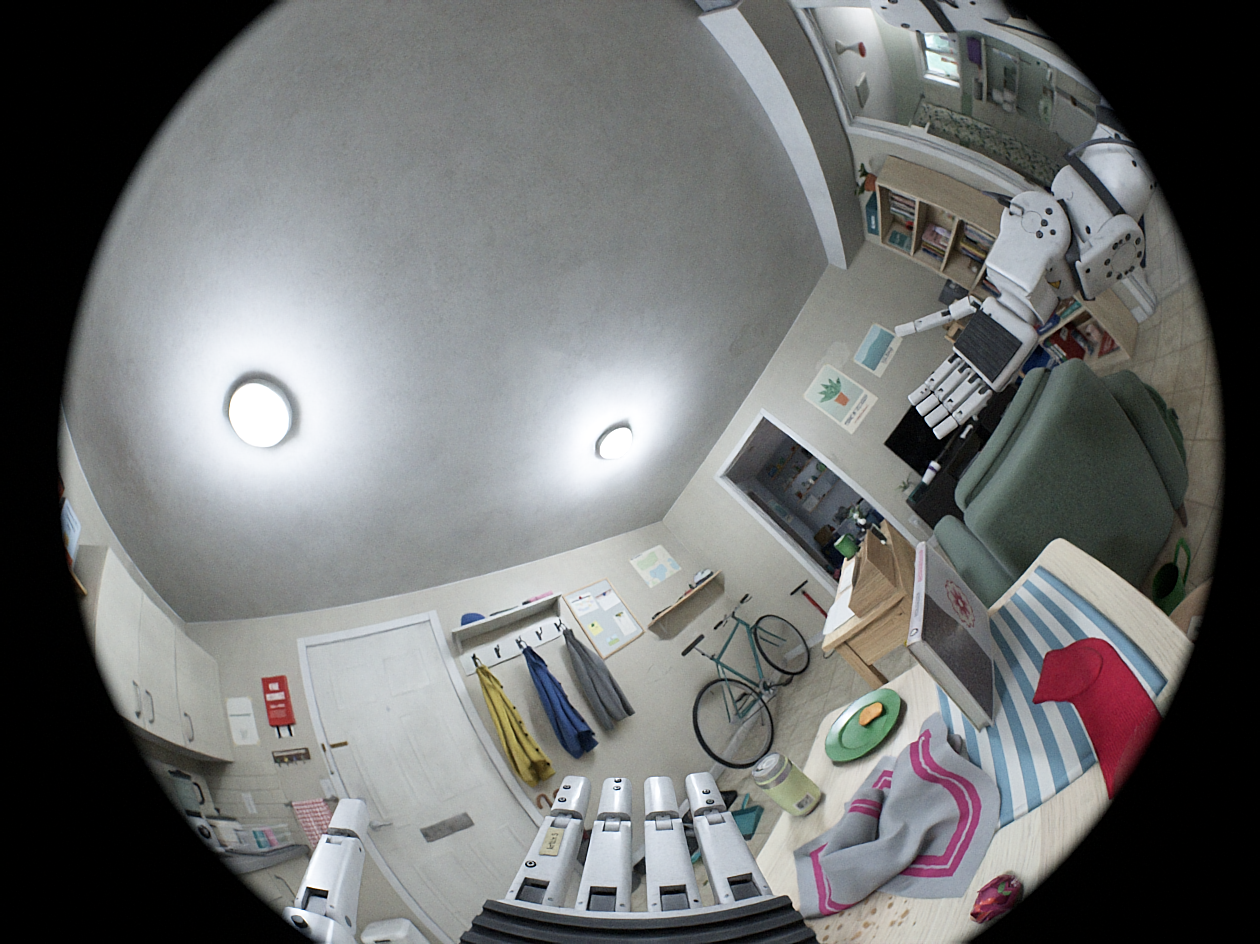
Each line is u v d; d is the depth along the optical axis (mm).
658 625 2356
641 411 1919
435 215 590
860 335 2049
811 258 1917
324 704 681
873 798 143
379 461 961
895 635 532
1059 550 150
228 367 331
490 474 1438
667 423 2222
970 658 174
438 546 1490
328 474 809
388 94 227
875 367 1994
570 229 890
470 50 243
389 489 1065
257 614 676
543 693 1364
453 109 378
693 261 1327
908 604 515
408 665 1183
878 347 1954
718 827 53
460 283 790
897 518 1917
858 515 1109
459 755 932
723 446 3060
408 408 935
